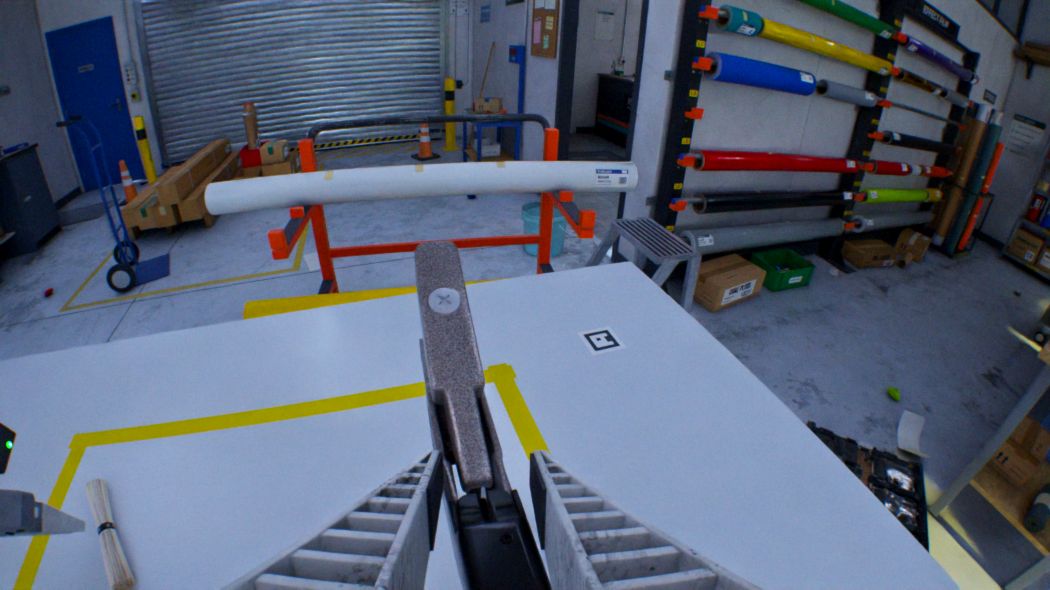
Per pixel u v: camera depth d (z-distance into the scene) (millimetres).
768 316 2372
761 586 415
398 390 671
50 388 554
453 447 135
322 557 58
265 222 3173
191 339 726
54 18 2913
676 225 2482
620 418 647
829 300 2568
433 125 5485
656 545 71
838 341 2183
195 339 728
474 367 144
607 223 3379
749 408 667
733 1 1855
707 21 1742
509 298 916
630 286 983
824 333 2246
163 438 525
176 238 2899
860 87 2465
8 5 2331
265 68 4322
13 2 2390
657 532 72
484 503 149
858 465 1316
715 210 2257
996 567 978
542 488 100
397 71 4954
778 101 2280
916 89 2707
